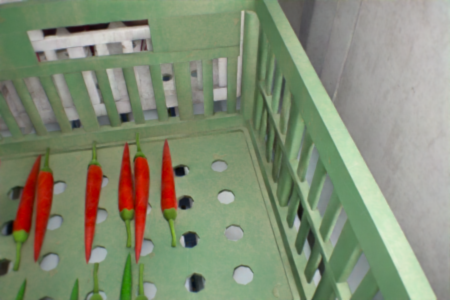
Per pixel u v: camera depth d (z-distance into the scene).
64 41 0.373
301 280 0.302
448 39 0.274
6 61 0.331
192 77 0.501
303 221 0.288
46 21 0.309
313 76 0.239
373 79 0.385
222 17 0.339
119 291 0.315
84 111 0.387
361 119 0.421
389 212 0.174
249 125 0.424
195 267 0.329
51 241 0.344
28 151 0.409
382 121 0.380
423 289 0.150
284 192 0.329
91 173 0.375
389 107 0.365
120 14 0.317
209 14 0.334
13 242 0.343
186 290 0.316
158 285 0.319
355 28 0.405
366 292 0.197
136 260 0.328
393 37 0.342
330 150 0.208
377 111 0.387
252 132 0.412
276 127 0.322
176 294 0.314
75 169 0.399
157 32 0.338
